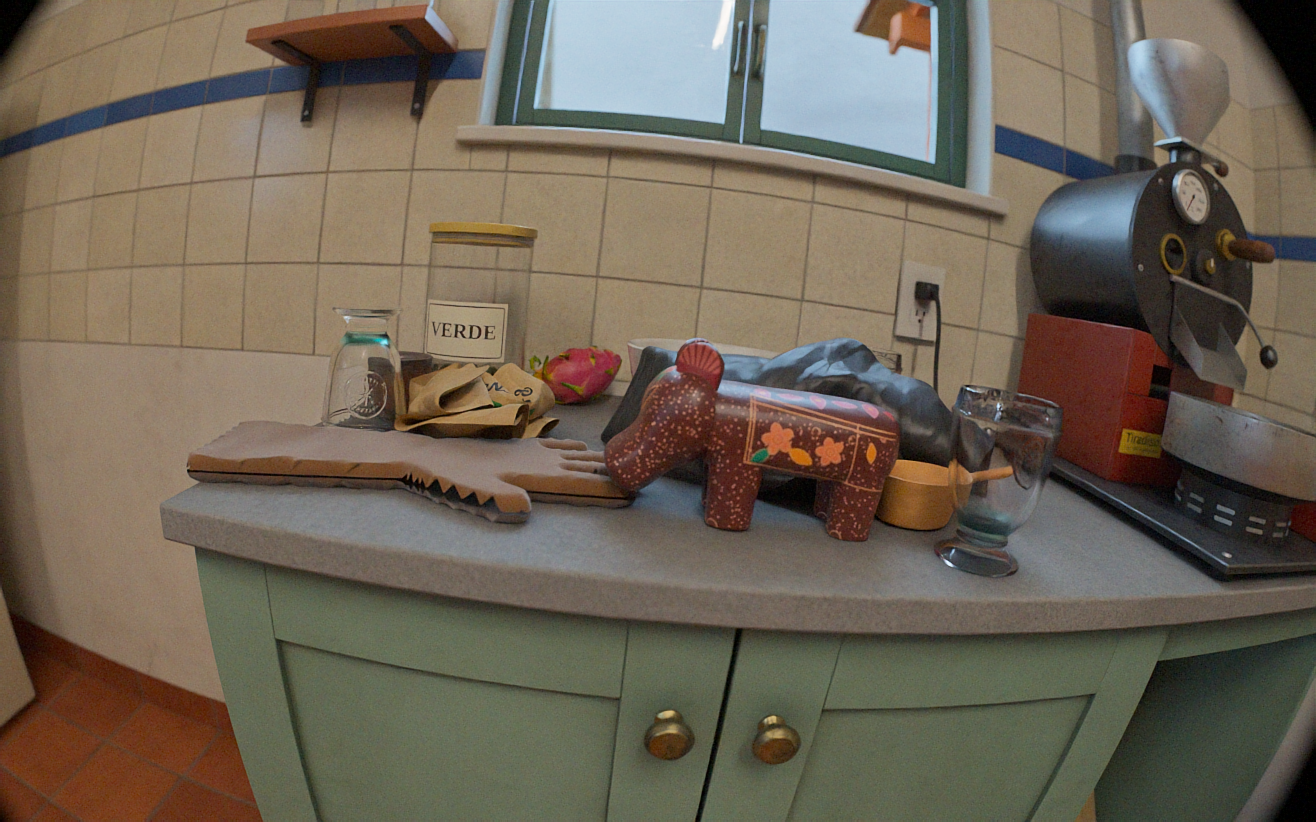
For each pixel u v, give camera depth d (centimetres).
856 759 45.7
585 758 45.8
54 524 108.5
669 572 40.4
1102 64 82.7
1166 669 80.9
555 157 91.2
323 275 95.6
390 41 79.0
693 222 93.2
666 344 83.8
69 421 102.4
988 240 92.3
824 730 44.9
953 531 52.1
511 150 91.0
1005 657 42.6
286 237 94.1
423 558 39.1
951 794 46.9
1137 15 68.1
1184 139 57.2
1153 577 42.9
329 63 87.1
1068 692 43.6
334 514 42.7
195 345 98.5
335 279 95.8
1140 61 57.8
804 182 91.3
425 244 94.5
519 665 43.0
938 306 86.7
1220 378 57.3
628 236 93.9
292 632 43.2
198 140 89.7
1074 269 75.4
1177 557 47.7
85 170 89.9
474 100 89.1
